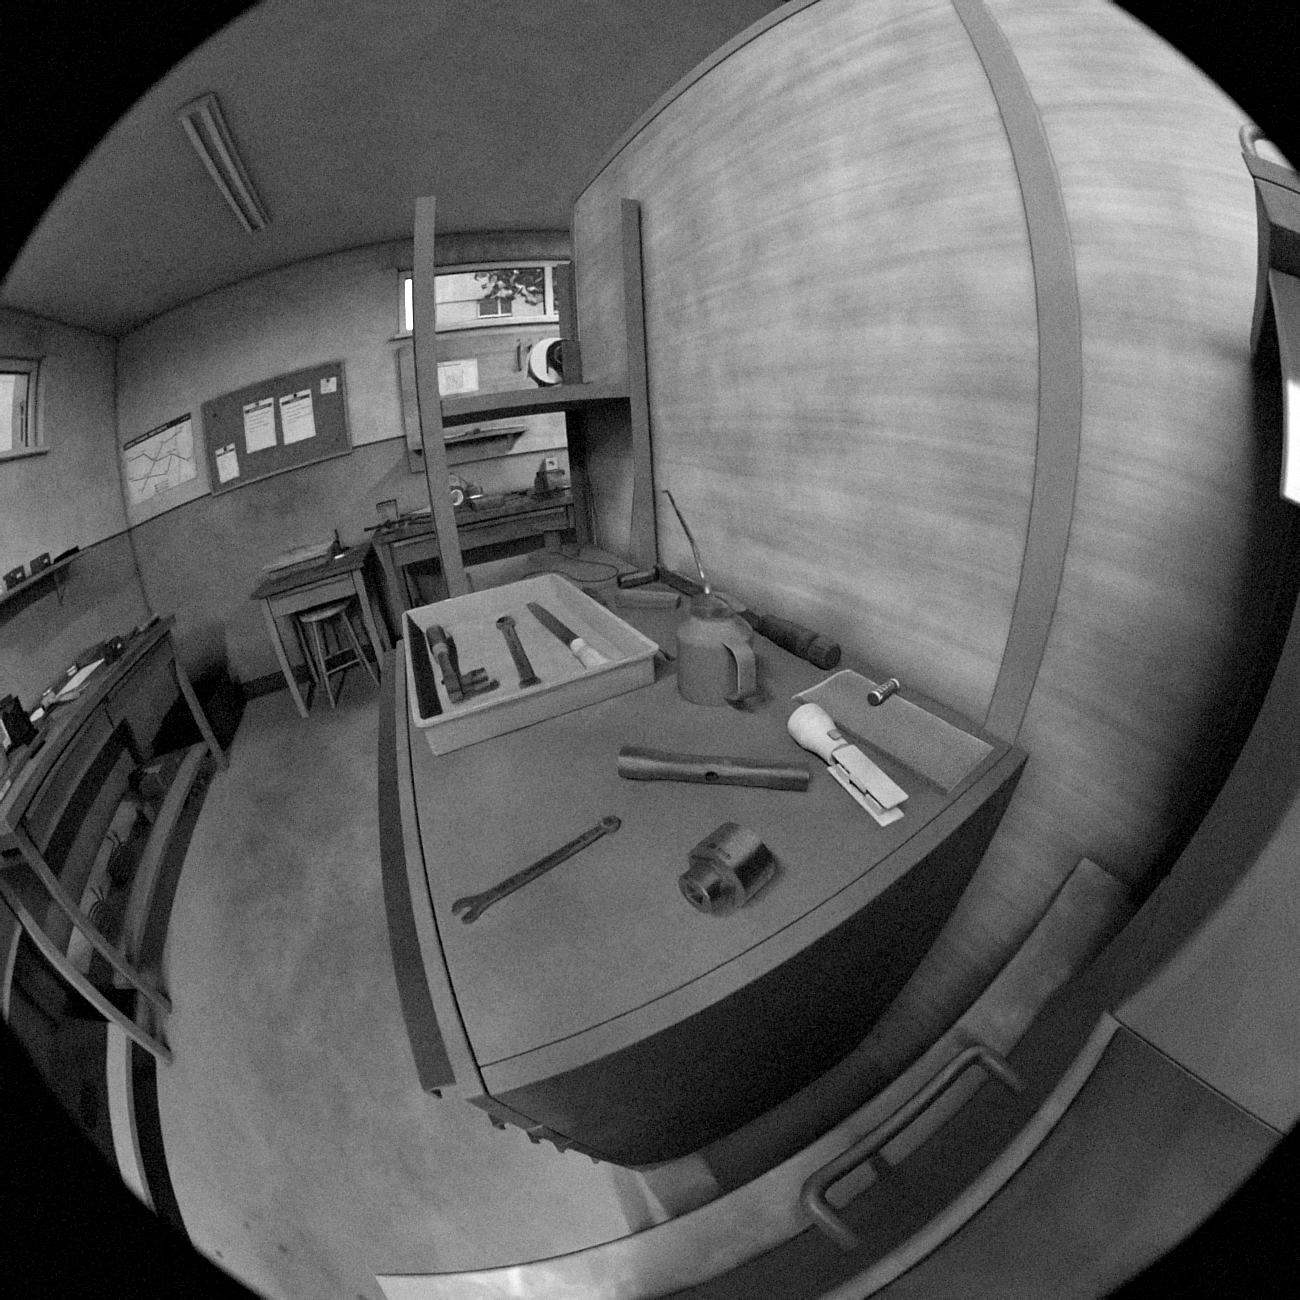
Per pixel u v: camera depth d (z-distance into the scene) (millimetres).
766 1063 381
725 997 230
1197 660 230
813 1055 507
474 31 415
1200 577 216
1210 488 190
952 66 155
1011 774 371
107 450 1154
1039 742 386
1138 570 267
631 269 726
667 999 229
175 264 796
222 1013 664
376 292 1942
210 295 1292
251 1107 442
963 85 166
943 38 129
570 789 399
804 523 612
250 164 541
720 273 581
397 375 2246
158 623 1312
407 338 2179
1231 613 195
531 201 1819
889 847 320
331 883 1247
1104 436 260
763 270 512
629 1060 212
